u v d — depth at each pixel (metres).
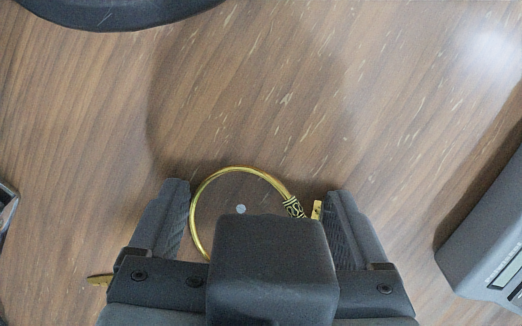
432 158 0.170
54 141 0.166
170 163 0.171
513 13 0.143
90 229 0.184
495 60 0.152
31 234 0.186
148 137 0.166
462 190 0.177
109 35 0.148
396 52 0.152
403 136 0.166
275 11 0.146
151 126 0.164
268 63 0.154
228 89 0.158
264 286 0.069
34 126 0.163
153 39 0.150
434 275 0.198
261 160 0.170
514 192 0.154
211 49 0.152
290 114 0.162
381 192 0.177
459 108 0.161
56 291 0.202
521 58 0.151
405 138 0.167
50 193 0.176
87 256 0.191
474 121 0.163
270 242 0.082
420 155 0.170
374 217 0.182
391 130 0.165
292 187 0.175
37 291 0.203
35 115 0.161
